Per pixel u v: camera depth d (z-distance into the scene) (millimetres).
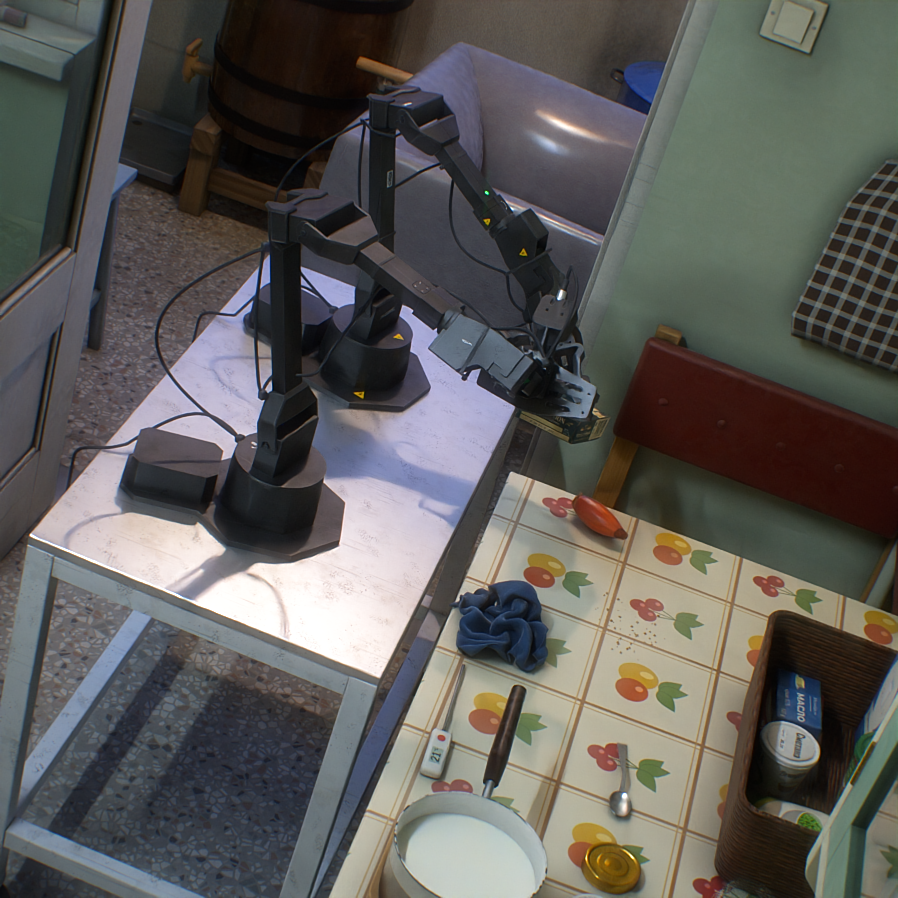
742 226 2877
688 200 2877
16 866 2837
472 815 2008
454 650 2356
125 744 3117
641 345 3021
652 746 2307
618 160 3994
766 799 2221
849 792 1467
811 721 2315
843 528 3099
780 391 2936
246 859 2983
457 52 4054
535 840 1968
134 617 3067
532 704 2311
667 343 2953
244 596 2351
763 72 2746
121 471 2491
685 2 4543
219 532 2428
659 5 4563
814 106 2753
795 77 2738
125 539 2378
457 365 2227
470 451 2759
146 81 4998
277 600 2362
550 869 2087
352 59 4388
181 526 2431
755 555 3166
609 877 2081
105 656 2972
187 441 2493
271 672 3365
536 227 2606
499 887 1936
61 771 3026
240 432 2639
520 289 3567
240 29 4398
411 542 2538
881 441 2933
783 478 3008
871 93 2722
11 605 3317
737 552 3171
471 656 2349
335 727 2355
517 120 4017
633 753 2287
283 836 3046
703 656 2485
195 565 2374
